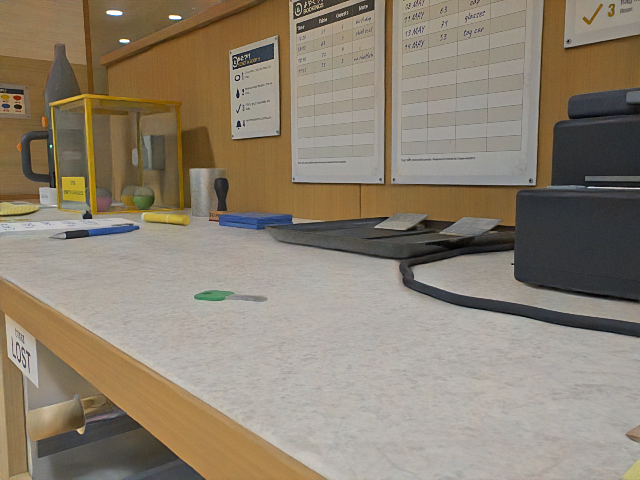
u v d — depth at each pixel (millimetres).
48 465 621
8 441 604
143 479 658
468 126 757
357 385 231
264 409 209
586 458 173
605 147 411
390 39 857
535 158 689
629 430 191
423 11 800
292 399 218
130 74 1610
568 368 250
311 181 1021
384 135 877
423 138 817
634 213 356
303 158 1032
